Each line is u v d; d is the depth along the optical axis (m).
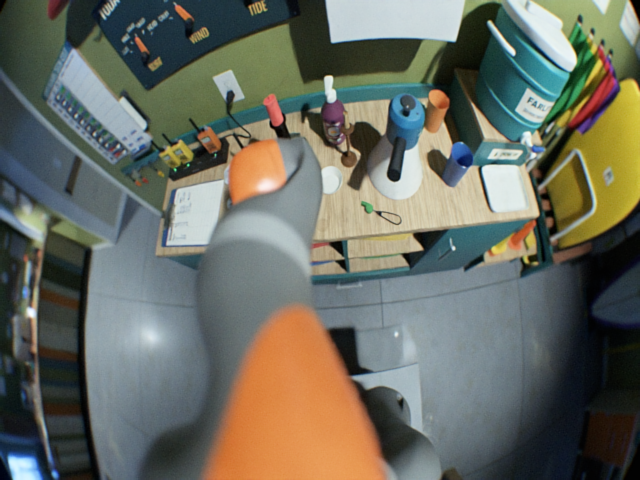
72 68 0.358
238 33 0.534
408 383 0.672
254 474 0.065
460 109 0.640
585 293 0.942
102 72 0.471
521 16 0.239
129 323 1.776
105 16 0.303
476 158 0.613
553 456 0.655
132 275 1.926
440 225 0.627
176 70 0.605
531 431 0.865
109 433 1.443
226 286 0.156
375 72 0.702
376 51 0.628
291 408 0.088
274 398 0.091
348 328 1.440
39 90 0.296
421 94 0.743
